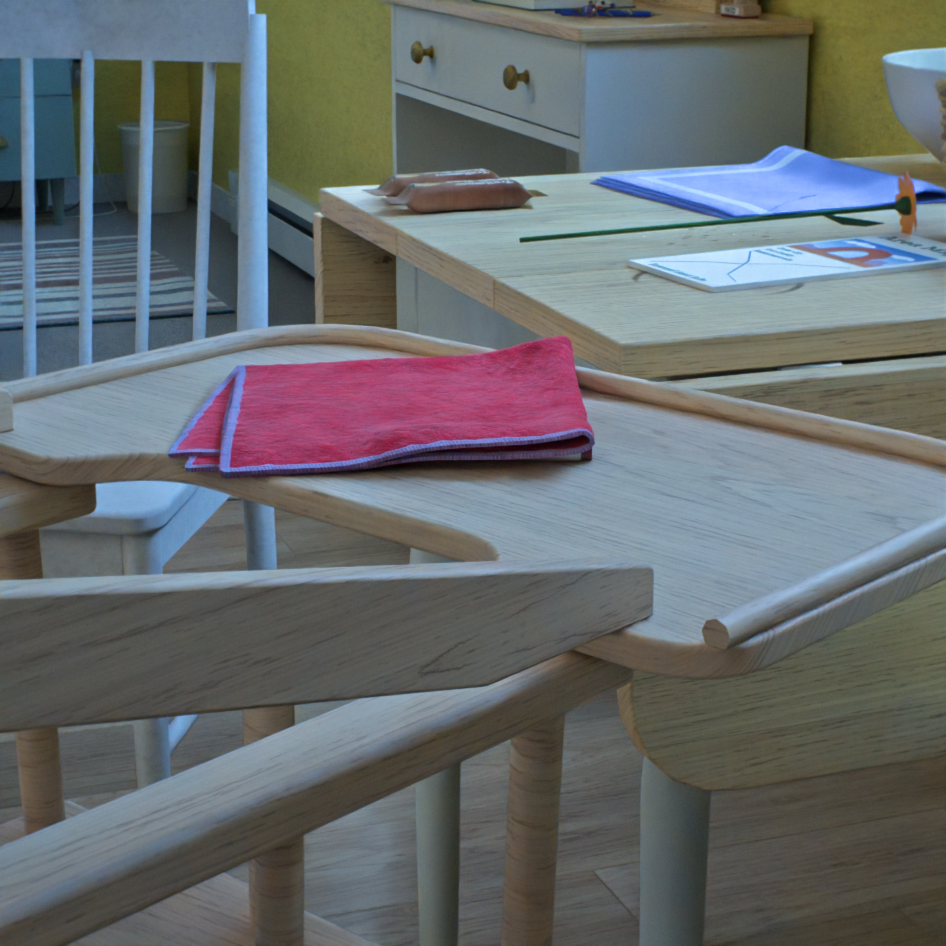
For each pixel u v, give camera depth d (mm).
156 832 618
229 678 592
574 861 2189
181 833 619
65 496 963
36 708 542
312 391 1024
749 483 903
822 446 958
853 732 1263
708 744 1229
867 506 871
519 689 727
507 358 1069
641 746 1215
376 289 1744
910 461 935
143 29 2196
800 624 745
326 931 915
